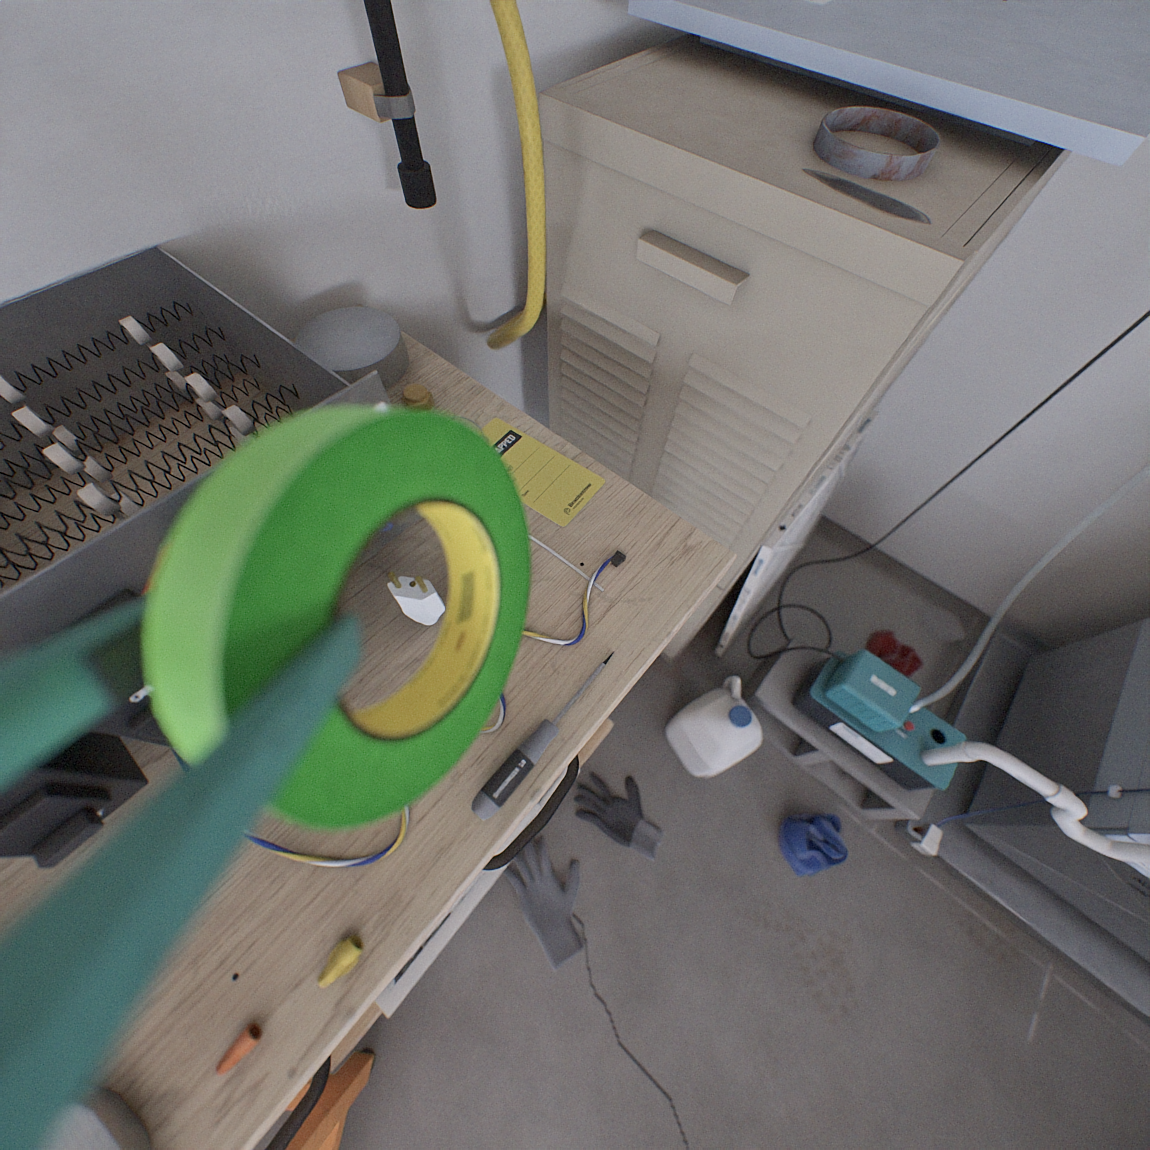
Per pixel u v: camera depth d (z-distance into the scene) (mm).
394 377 487
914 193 392
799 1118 856
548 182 527
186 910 71
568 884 1000
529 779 316
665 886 1017
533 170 369
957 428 1085
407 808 302
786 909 1005
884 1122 857
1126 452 919
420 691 177
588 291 593
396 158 494
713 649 1278
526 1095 857
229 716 96
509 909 988
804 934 985
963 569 1313
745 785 1118
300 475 100
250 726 84
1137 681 918
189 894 71
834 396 478
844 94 490
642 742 1156
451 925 804
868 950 976
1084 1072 899
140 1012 255
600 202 502
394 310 598
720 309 495
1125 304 793
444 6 447
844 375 457
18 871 282
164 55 339
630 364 624
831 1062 893
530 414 975
